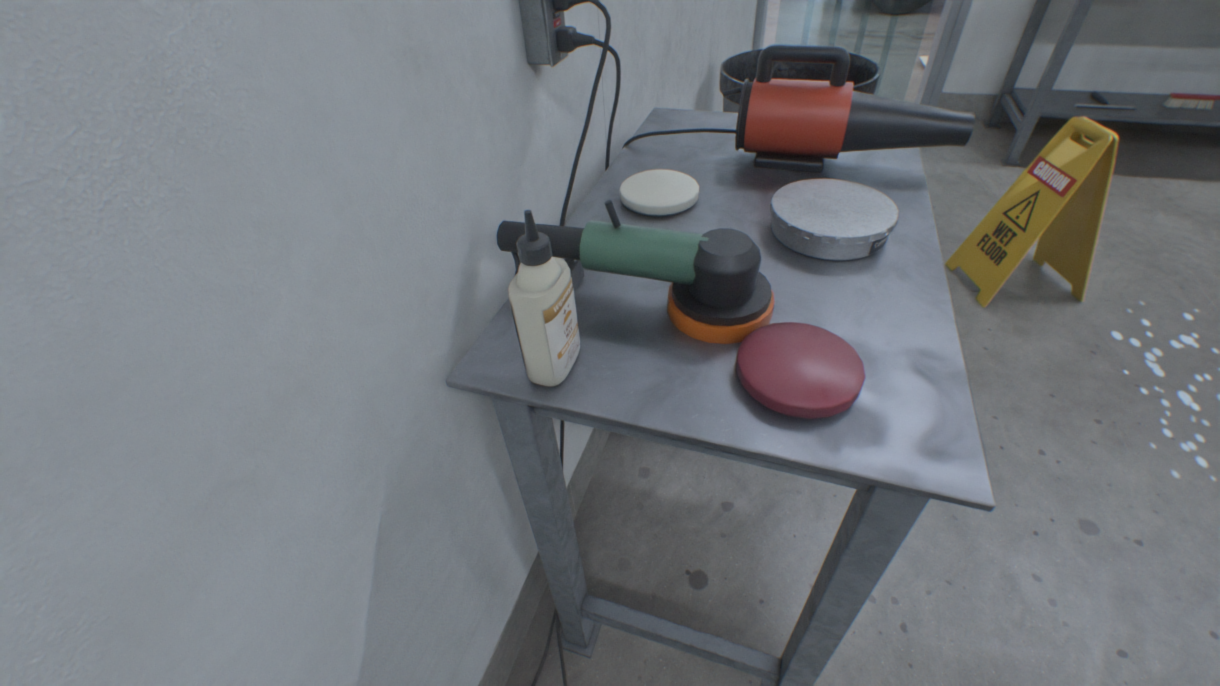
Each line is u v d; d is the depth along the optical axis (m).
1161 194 2.467
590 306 0.690
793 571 1.261
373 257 0.544
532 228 0.490
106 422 0.344
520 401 0.581
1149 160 2.724
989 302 1.955
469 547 0.858
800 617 0.838
